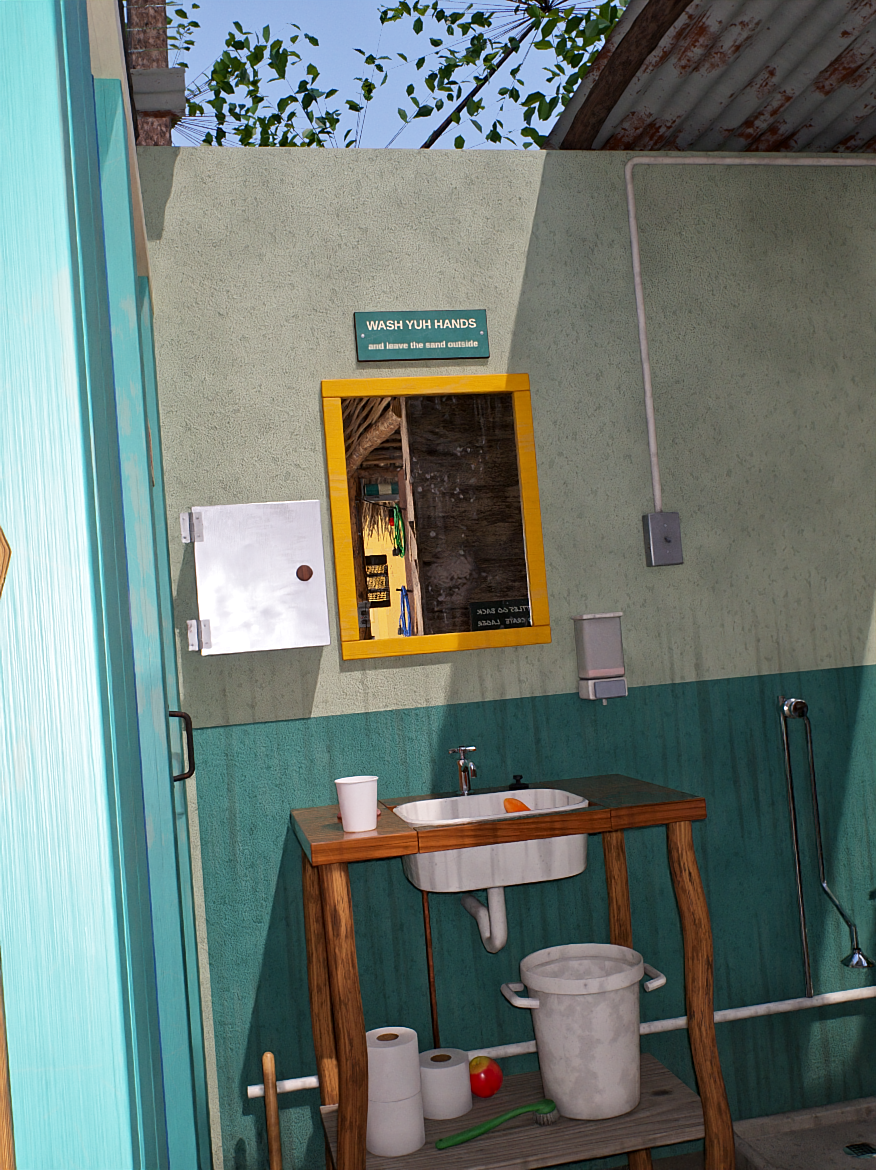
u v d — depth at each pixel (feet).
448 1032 8.087
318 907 7.745
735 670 8.703
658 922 8.453
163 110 8.010
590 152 8.706
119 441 4.624
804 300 9.005
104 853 1.753
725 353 8.839
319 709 8.040
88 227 2.160
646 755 8.510
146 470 4.641
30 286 1.780
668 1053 8.411
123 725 2.131
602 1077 7.062
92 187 2.365
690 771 8.574
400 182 8.384
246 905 7.853
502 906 7.294
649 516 8.492
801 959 8.669
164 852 4.567
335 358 8.209
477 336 8.387
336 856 6.509
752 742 8.690
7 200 1.780
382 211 8.344
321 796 8.001
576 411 8.561
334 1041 7.721
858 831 8.828
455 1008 8.107
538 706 8.361
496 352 8.460
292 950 7.899
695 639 8.651
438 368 8.361
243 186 8.145
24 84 1.796
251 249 8.130
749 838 8.640
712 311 8.837
